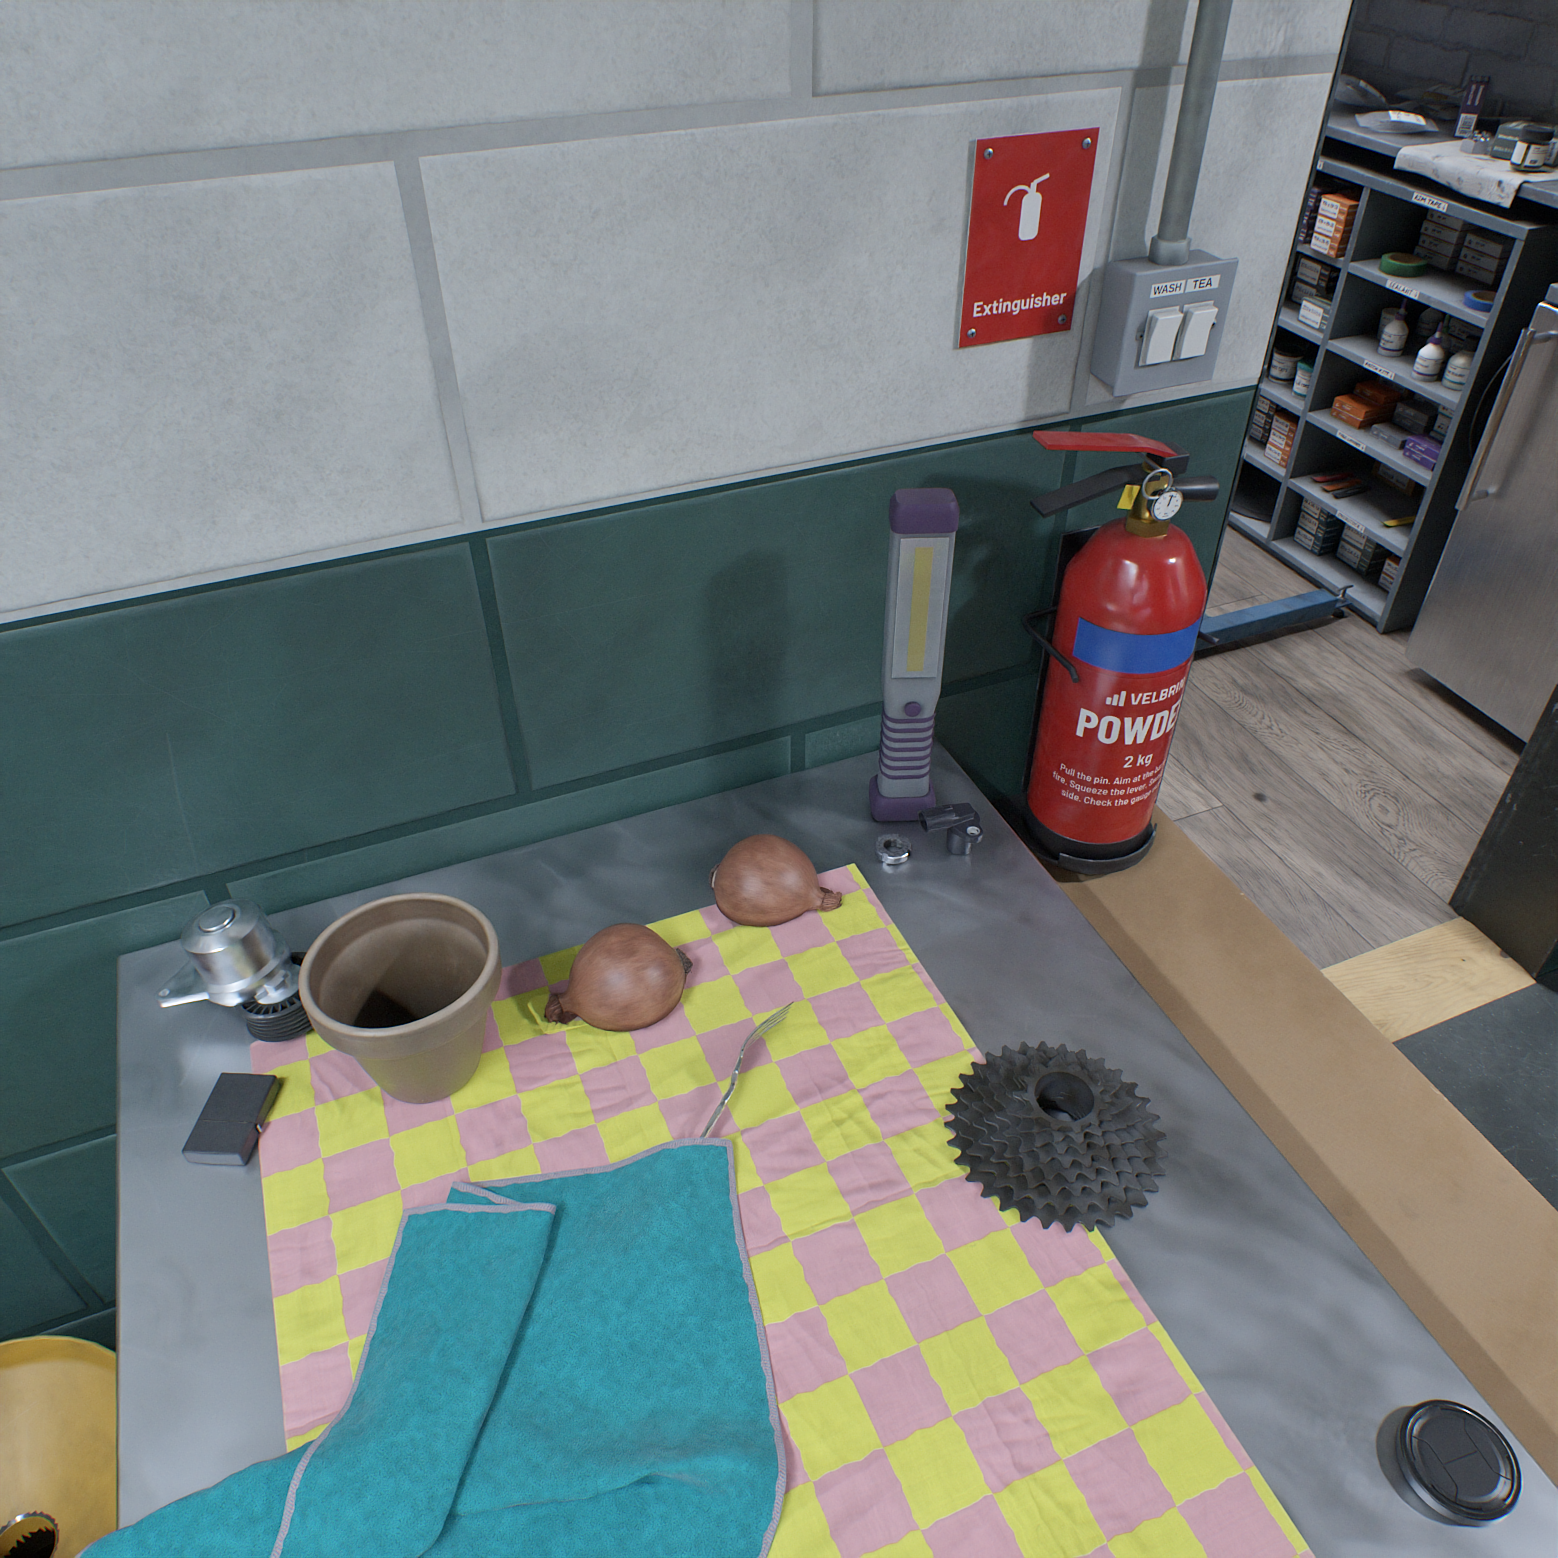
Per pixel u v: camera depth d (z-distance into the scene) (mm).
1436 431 2568
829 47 677
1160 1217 694
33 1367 964
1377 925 2036
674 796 973
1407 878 2121
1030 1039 791
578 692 874
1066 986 826
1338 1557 560
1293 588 2869
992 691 1045
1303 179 856
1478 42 2526
